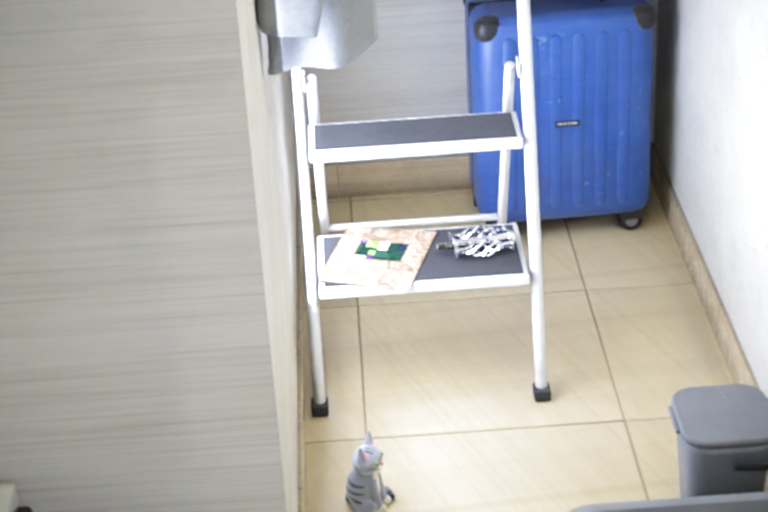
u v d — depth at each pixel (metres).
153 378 2.234
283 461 2.354
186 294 2.175
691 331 3.237
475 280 2.996
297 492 2.727
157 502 2.332
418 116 3.716
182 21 1.996
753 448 2.610
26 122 2.049
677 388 3.073
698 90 3.259
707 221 3.258
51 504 2.325
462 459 2.921
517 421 3.009
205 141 2.072
